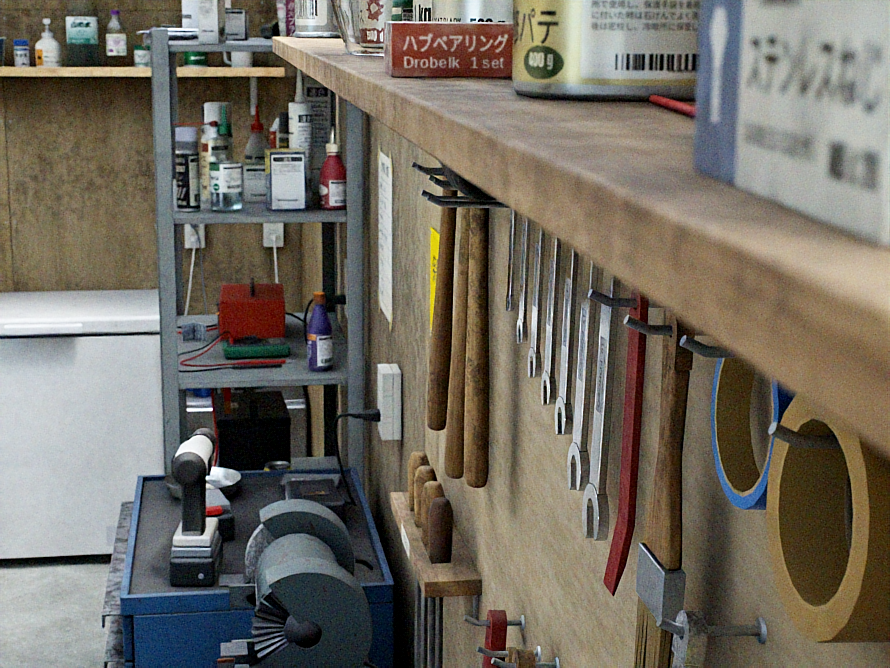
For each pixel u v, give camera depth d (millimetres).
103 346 4963
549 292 1157
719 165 294
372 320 3110
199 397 5255
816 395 193
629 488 917
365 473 3338
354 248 3119
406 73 737
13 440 4982
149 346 4986
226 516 2707
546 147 365
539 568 1328
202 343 3493
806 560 650
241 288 3636
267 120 5455
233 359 3336
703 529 875
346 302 3289
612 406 1069
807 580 642
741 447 770
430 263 2238
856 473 581
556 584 1262
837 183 230
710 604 866
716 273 230
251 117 5444
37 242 5420
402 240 2586
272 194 3130
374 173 3002
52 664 4348
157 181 3030
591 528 1029
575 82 554
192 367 3259
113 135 5383
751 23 272
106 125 5373
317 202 3310
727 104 288
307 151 3233
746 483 750
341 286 3843
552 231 340
